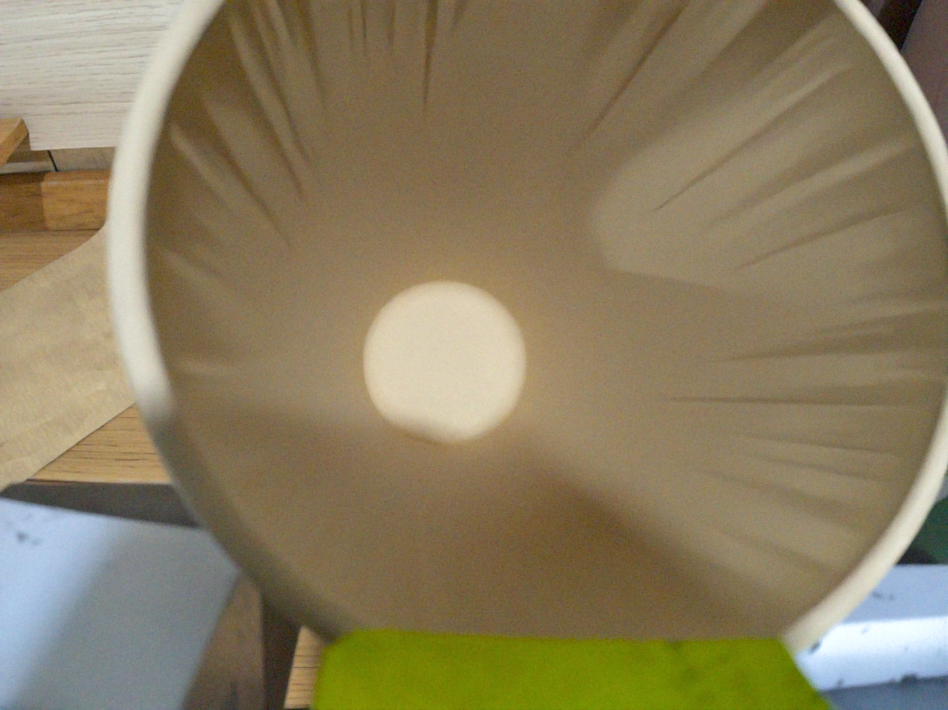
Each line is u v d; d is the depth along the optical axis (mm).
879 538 54
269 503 51
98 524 59
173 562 56
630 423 118
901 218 66
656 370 118
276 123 69
